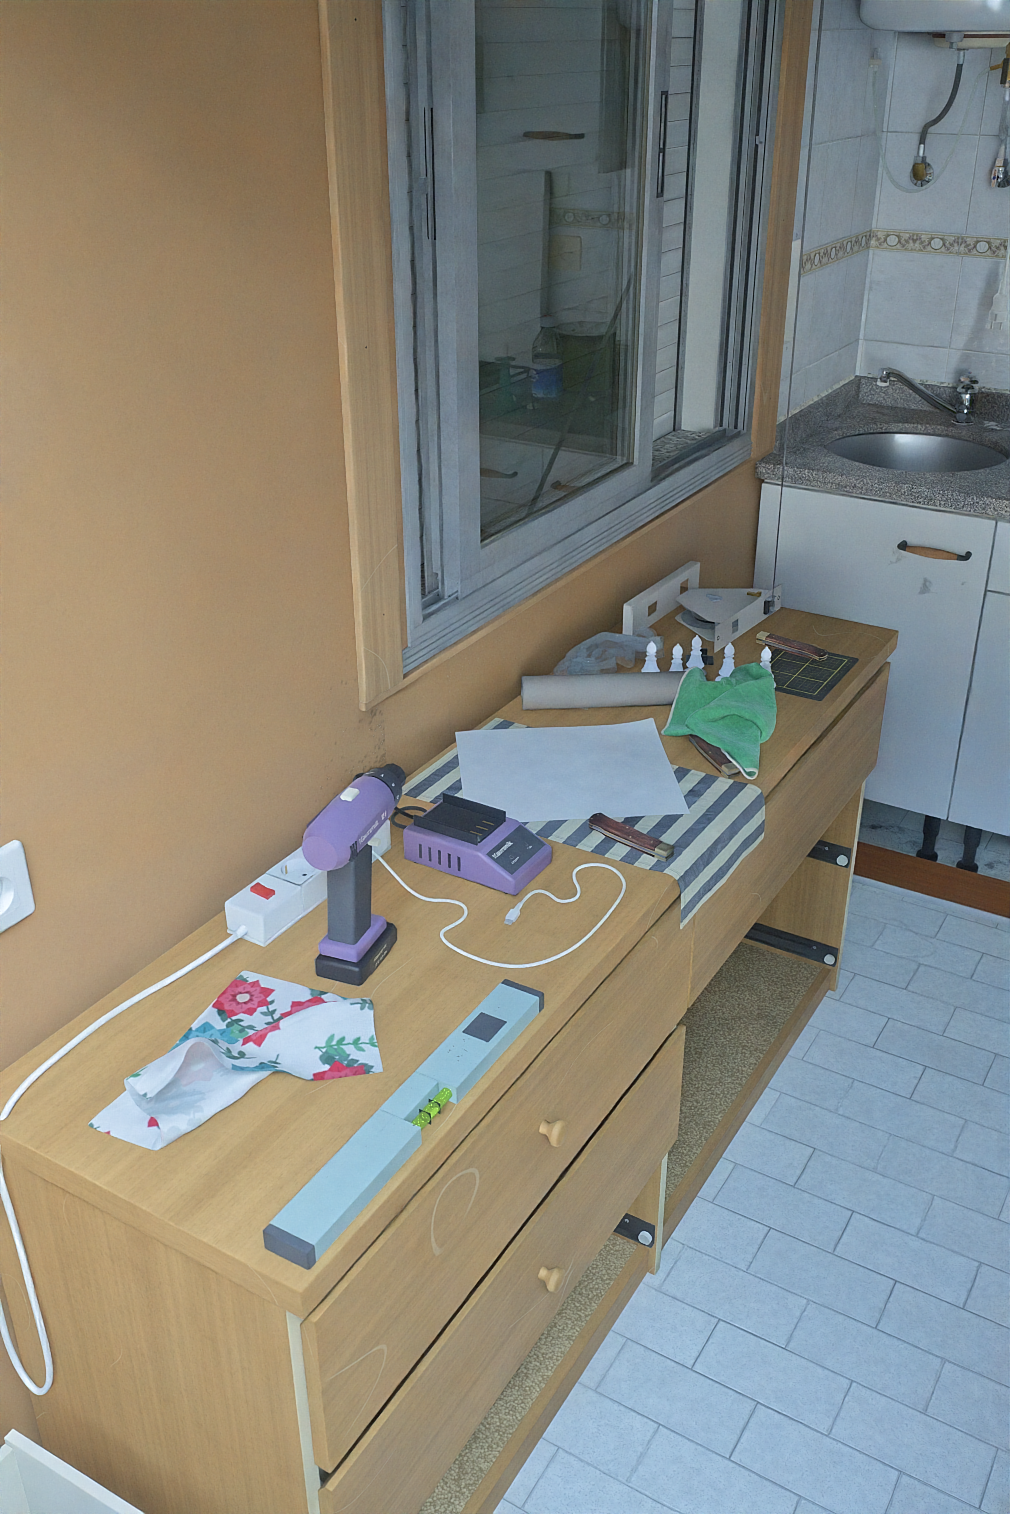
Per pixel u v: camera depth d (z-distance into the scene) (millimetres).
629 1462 1816
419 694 1930
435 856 1672
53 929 1424
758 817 1859
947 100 2937
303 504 1609
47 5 1158
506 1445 1784
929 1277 2082
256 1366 1225
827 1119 2381
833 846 2559
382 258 1605
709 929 1845
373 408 1659
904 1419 1871
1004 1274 2086
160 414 1381
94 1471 1509
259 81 1388
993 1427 1860
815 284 2896
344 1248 1174
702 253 2679
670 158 2536
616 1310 2001
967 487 2676
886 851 3117
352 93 1492
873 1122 2374
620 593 2427
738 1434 1852
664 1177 2006
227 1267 1173
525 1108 1448
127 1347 1344
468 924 1586
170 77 1289
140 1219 1219
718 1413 1880
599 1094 1632
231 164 1382
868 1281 2075
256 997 1467
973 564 2719
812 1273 2089
